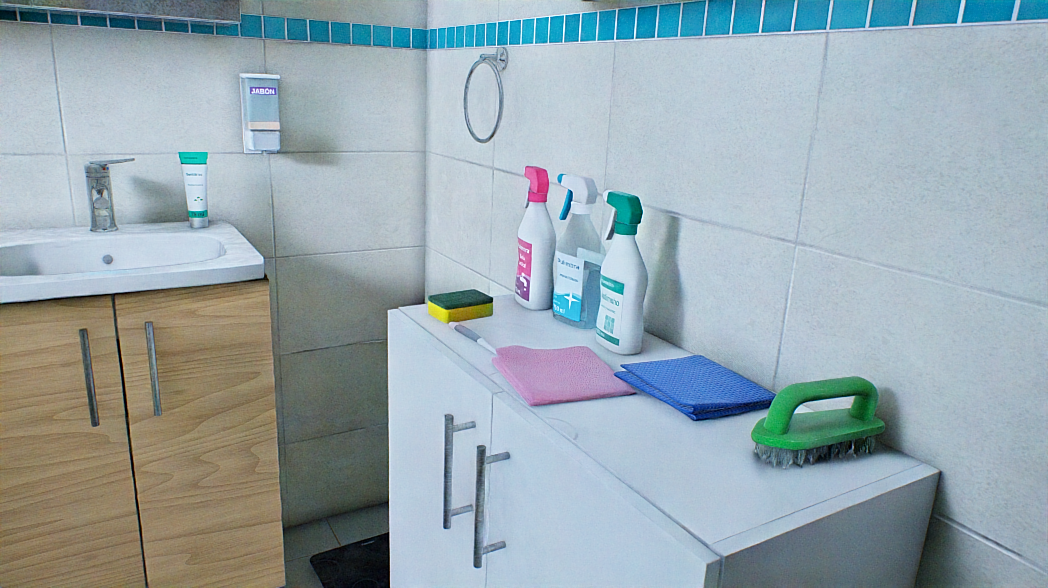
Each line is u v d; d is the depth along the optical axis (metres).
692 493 0.700
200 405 1.300
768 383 0.957
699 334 1.060
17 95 1.400
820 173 0.855
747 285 0.971
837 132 0.830
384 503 2.070
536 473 0.833
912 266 0.770
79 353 1.178
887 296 0.798
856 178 0.816
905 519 0.753
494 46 1.493
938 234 0.742
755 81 0.924
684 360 1.008
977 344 0.720
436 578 1.153
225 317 1.282
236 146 1.625
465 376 0.976
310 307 1.810
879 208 0.795
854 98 0.808
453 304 1.156
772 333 0.942
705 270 1.036
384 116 1.778
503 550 0.930
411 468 1.201
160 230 1.507
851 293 0.836
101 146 1.493
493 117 1.531
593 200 1.128
